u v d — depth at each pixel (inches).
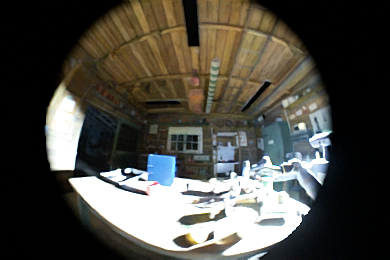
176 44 37.94
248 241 5.47
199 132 115.71
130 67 53.48
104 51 33.67
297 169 8.00
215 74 47.38
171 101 94.94
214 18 21.70
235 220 10.77
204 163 84.37
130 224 8.25
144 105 123.01
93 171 69.00
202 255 4.89
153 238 6.86
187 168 98.98
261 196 13.71
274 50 25.83
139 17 20.27
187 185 31.66
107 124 99.71
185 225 10.62
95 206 8.37
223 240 6.80
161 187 27.14
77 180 12.31
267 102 63.15
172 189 26.67
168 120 122.63
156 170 30.45
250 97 73.88
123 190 18.69
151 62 50.89
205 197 21.86
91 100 45.69
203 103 102.64
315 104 23.64
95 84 46.30
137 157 112.53
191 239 7.06
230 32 26.62
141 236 6.64
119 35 26.79
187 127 120.67
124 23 21.04
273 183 49.24
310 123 28.92
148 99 103.60
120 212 10.12
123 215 9.68
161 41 35.71
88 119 90.80
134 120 107.50
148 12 18.84
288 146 45.59
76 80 29.24
